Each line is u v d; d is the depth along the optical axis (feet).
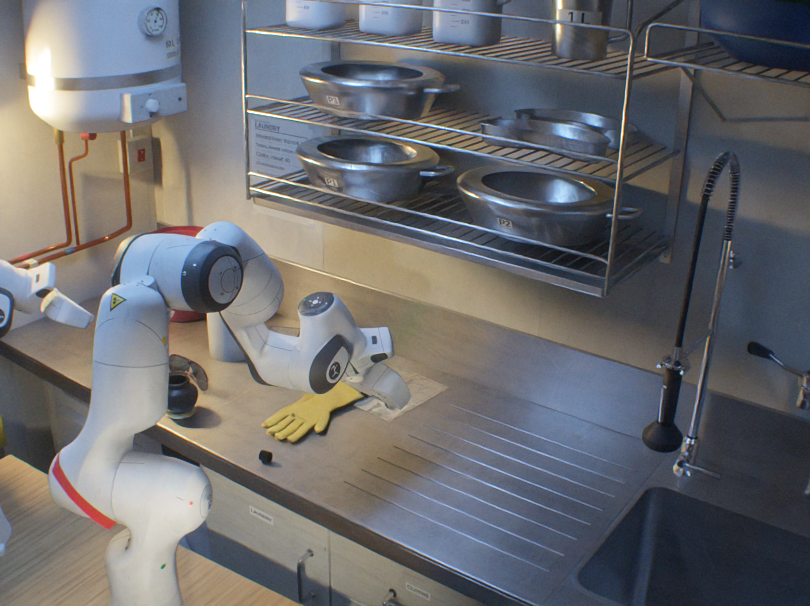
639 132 5.589
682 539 5.733
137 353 3.992
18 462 6.259
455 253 5.530
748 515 5.413
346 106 5.801
